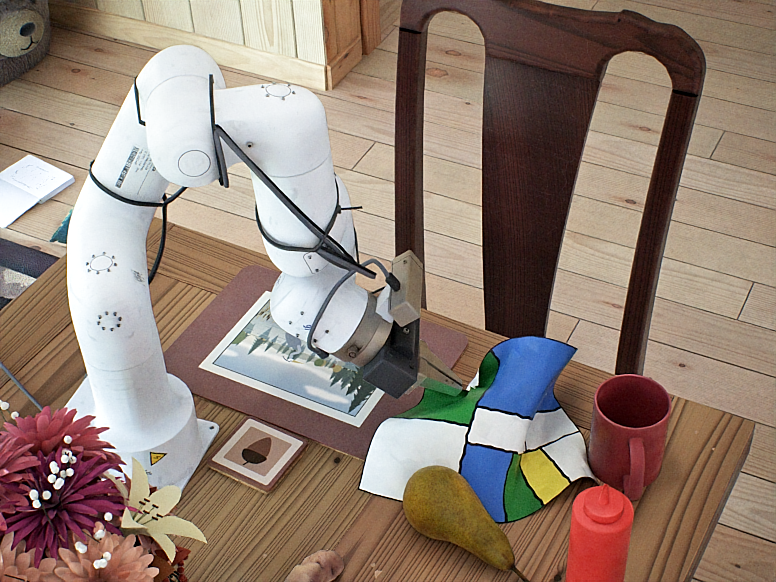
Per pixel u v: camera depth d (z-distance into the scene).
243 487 1.394
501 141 1.769
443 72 3.451
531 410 1.365
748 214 2.944
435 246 2.894
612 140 3.185
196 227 2.976
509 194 1.804
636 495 1.318
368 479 1.382
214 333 1.574
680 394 2.522
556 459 1.394
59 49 3.611
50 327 1.600
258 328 1.578
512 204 1.810
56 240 2.943
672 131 1.642
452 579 1.294
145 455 1.344
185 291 1.644
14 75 3.482
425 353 1.380
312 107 1.158
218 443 1.444
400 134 1.830
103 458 1.093
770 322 2.669
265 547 1.332
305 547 1.330
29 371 1.542
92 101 3.400
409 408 1.468
